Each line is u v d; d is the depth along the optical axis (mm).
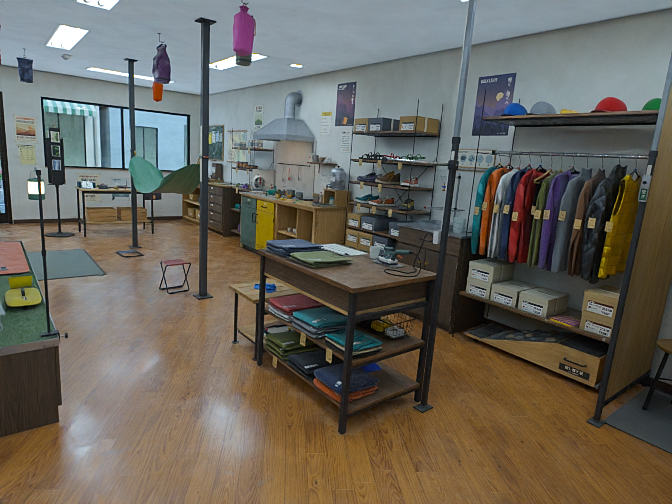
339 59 4848
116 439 2103
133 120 5820
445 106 4209
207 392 2572
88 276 4663
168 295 4236
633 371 2776
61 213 7660
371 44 4149
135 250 5948
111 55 5501
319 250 2757
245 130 7418
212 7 3415
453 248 3638
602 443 2347
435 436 2305
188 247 6412
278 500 1800
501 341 3385
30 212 7380
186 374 2762
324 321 2472
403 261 4093
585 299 2881
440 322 3800
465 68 2177
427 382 2522
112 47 5050
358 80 5145
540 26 3318
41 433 2108
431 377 2952
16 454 1956
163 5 3450
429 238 3830
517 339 3319
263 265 2803
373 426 2354
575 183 2886
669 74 2151
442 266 2386
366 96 5058
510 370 3142
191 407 2410
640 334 2706
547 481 2024
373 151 5032
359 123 4655
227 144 8033
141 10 3615
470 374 3036
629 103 3015
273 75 6073
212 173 8305
